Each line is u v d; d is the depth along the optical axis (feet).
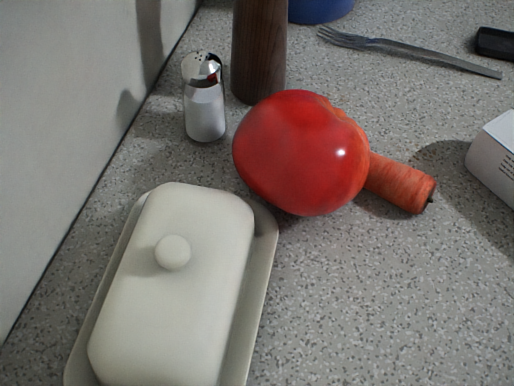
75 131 1.407
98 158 1.574
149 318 1.132
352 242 1.497
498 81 1.902
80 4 1.286
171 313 1.141
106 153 1.617
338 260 1.462
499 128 1.540
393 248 1.491
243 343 1.274
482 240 1.518
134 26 1.596
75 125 1.399
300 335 1.336
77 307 1.354
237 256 1.261
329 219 1.538
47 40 1.192
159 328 1.121
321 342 1.328
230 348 1.285
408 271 1.451
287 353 1.309
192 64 1.470
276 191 1.337
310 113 1.334
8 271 1.260
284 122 1.314
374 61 1.936
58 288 1.382
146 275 1.189
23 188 1.238
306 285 1.415
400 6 2.131
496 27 2.079
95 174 1.580
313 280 1.424
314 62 1.920
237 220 1.292
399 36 2.023
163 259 1.144
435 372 1.297
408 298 1.406
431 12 2.117
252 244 1.401
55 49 1.230
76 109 1.385
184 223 1.271
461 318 1.380
